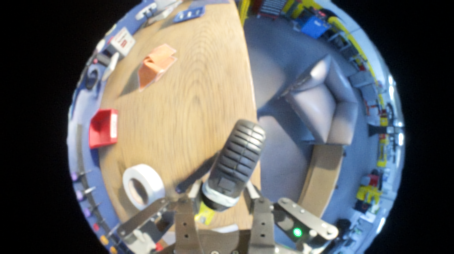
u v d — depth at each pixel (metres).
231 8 0.204
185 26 0.190
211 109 0.216
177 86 0.204
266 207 0.069
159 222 0.056
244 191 0.113
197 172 0.192
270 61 1.188
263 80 1.181
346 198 1.592
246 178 0.098
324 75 0.561
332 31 0.831
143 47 0.172
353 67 1.714
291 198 1.281
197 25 0.196
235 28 0.213
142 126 0.195
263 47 1.171
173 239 0.197
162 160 0.205
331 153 0.925
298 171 1.276
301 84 0.626
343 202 1.574
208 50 0.208
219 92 0.216
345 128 0.616
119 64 0.154
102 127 0.157
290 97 0.832
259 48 1.164
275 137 1.216
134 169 0.156
